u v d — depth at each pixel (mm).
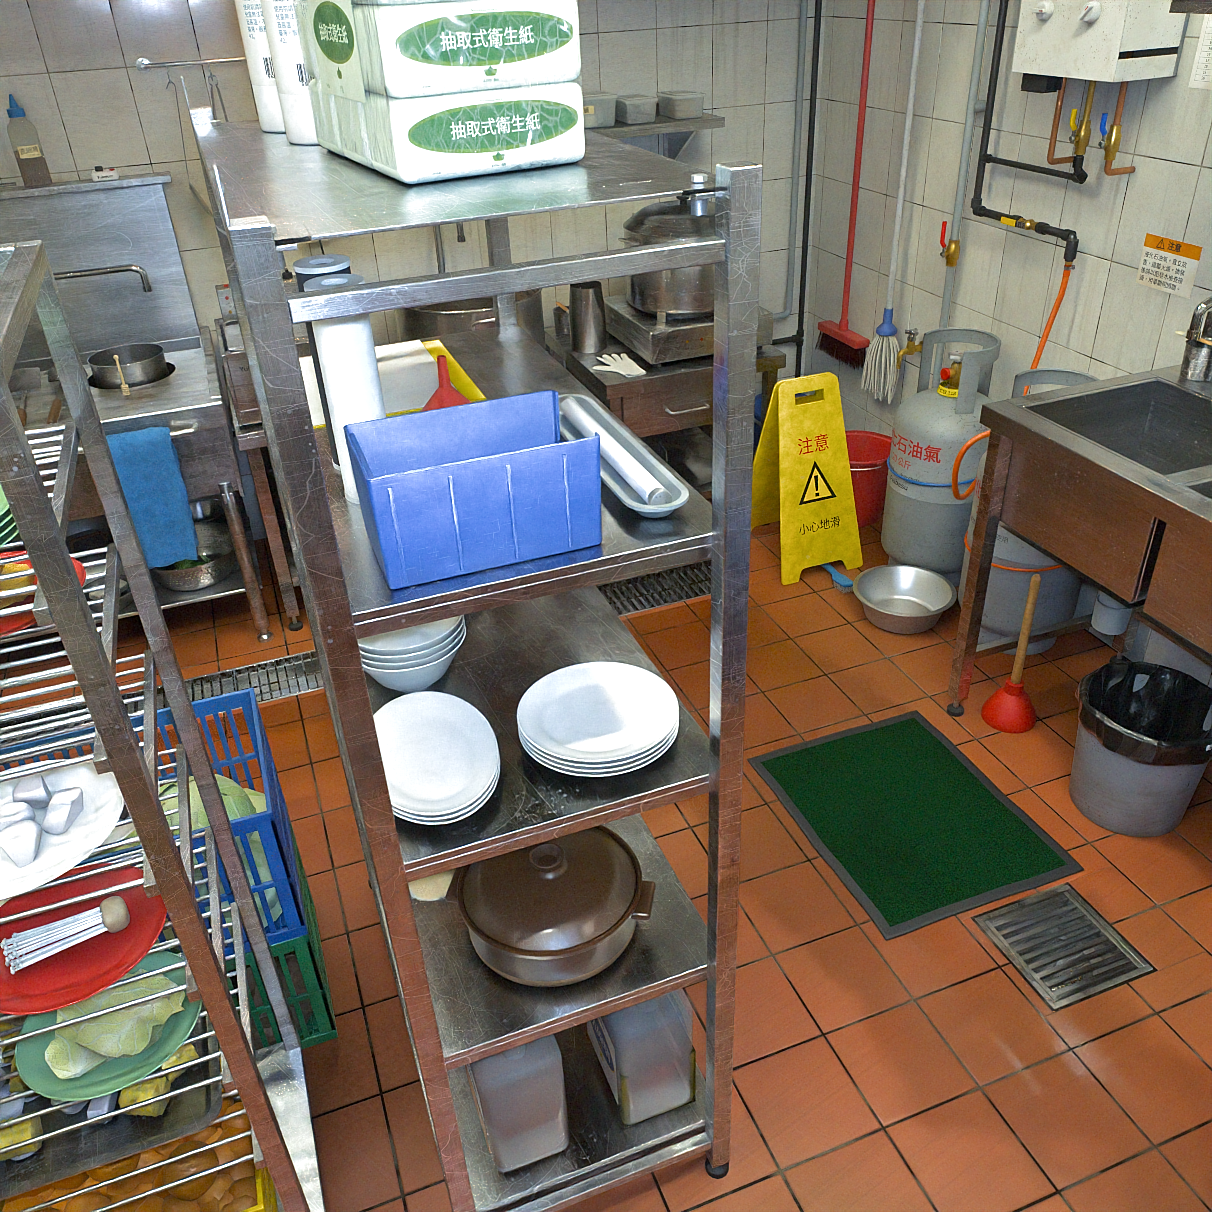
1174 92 2390
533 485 1041
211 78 2949
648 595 3485
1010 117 2879
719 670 1186
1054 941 2209
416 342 1720
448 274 871
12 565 1173
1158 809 2292
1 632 1111
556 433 1178
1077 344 2836
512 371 1588
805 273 3973
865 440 3705
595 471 1059
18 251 1063
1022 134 2853
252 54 1326
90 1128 1323
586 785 1295
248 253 793
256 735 1846
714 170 3695
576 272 898
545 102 1019
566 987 1474
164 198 3099
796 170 3755
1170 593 2017
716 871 1357
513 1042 1424
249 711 1984
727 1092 1622
